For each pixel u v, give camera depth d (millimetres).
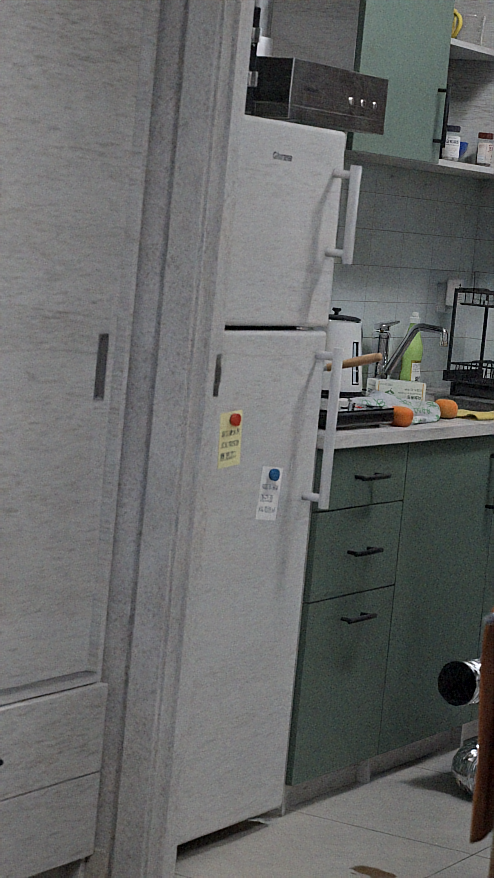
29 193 3816
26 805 3979
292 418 4591
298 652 4820
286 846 4629
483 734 3407
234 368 4358
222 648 4462
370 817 4920
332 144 4587
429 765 5455
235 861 4487
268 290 4435
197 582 4178
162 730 4137
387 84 5148
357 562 4978
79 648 4138
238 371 4373
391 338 6291
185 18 4042
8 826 3938
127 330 4097
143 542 4117
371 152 5342
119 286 4096
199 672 4394
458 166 5820
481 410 6182
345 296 6014
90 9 3901
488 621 3328
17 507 3906
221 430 4343
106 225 4033
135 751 4144
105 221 4028
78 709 4086
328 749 4974
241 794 4612
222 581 4426
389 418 5079
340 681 4982
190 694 4210
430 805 5072
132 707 4144
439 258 6497
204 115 4015
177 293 4059
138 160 4068
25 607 3967
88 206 3975
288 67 4762
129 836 4159
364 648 5067
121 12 3986
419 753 5528
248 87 4641
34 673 4019
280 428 4552
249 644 4557
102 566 4144
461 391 6321
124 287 4095
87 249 3990
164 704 4131
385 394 5420
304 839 4694
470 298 6717
